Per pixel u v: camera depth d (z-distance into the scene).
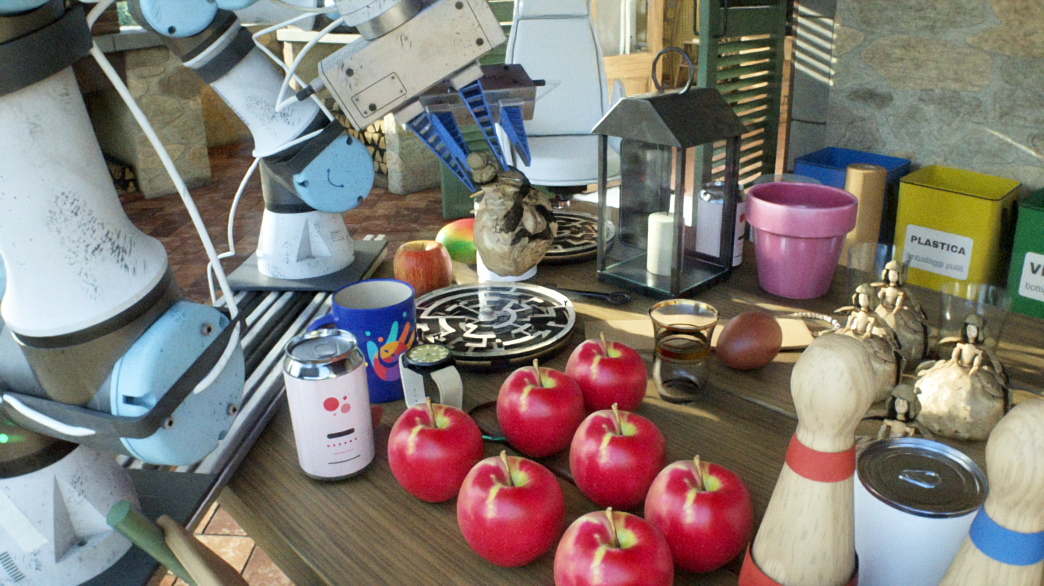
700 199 1.065
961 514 0.415
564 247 1.162
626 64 4.274
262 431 0.715
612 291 1.021
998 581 0.320
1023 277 2.324
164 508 0.547
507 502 0.510
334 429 0.620
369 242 1.110
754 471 0.646
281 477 0.647
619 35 4.202
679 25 7.475
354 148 0.848
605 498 0.576
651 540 0.471
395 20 0.566
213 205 4.323
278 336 0.908
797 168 2.803
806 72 3.066
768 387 0.778
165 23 0.706
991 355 0.668
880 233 2.741
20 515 0.445
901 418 0.560
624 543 0.478
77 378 0.367
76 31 0.326
